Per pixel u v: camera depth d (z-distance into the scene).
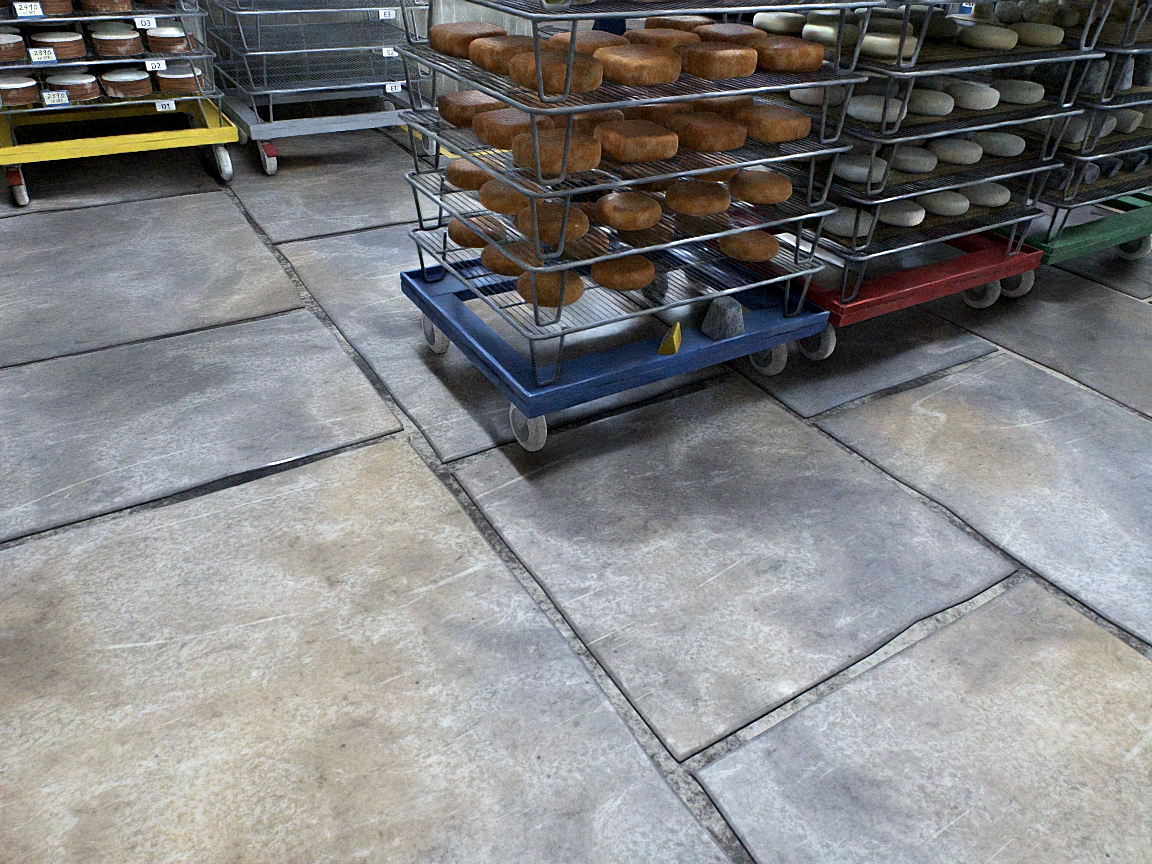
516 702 0.977
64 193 2.387
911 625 1.113
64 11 2.155
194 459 1.350
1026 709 0.998
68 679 0.979
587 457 1.398
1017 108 1.629
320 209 2.361
